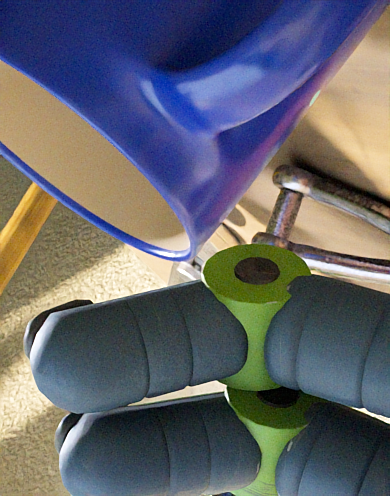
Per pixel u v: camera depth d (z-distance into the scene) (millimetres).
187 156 259
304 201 515
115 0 251
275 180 475
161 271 786
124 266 999
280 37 232
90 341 148
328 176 475
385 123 406
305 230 546
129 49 249
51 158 322
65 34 248
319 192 470
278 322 155
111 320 150
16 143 318
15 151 318
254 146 276
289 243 473
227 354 156
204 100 242
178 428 157
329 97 415
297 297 155
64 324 149
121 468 153
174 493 159
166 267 768
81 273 1029
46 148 321
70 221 1095
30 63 246
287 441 161
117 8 251
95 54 248
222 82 237
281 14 232
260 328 156
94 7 250
